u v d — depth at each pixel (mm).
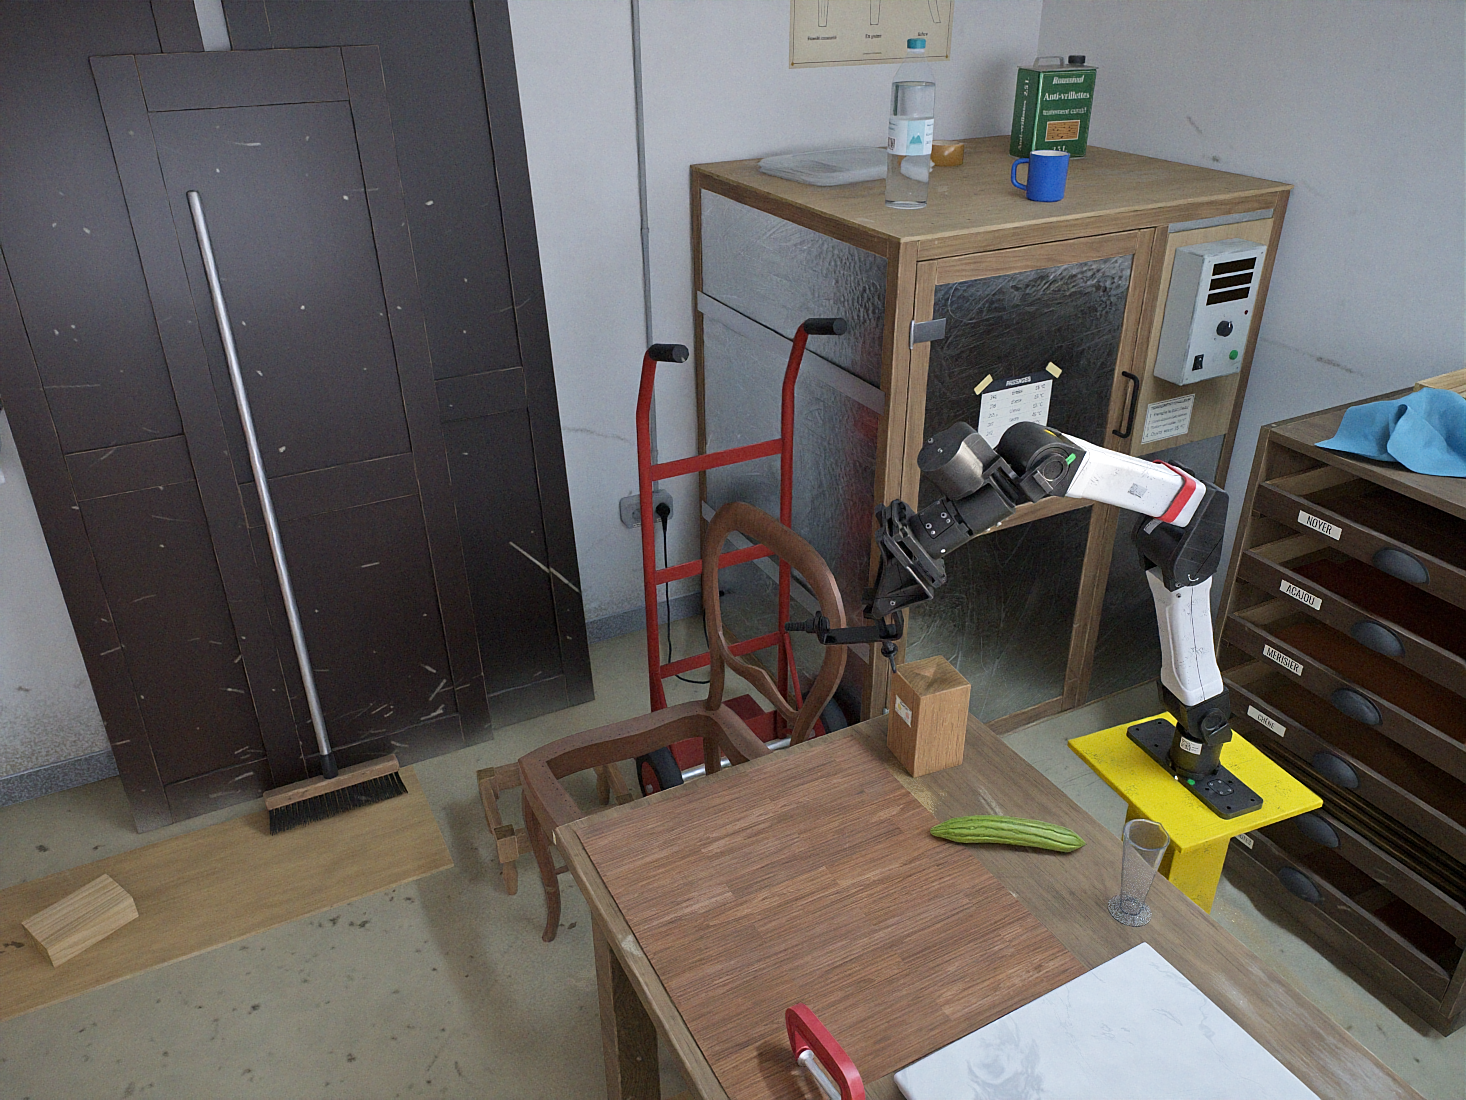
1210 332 2450
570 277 2763
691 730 2206
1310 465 2162
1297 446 2010
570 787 2697
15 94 2050
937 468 1184
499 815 2366
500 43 2389
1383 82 2302
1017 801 1535
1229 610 2241
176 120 2140
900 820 1499
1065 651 2836
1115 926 1339
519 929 2309
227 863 2464
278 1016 2123
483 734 2835
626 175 2722
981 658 2691
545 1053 2050
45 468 2244
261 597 2475
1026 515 2547
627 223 2774
